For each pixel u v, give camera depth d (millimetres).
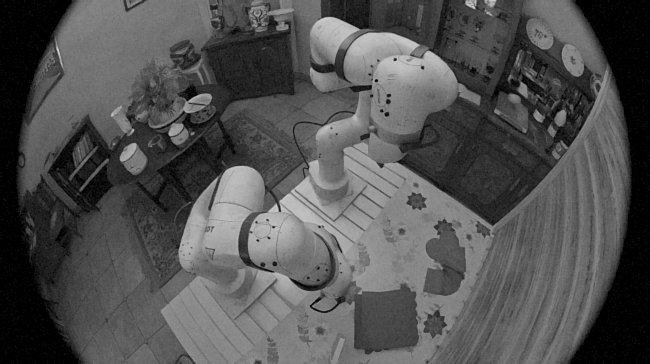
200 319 545
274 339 524
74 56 884
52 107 875
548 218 353
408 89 217
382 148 309
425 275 620
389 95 232
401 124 256
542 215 392
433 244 677
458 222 720
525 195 1141
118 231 1609
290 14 2191
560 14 449
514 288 347
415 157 1768
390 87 228
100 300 1134
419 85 215
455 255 638
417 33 4081
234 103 2686
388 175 855
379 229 725
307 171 1984
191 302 576
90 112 1451
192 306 568
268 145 2170
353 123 592
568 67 642
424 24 1377
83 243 1464
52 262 984
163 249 1522
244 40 1991
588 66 475
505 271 441
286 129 2323
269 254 242
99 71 1317
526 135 970
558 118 873
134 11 1254
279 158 2061
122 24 1234
